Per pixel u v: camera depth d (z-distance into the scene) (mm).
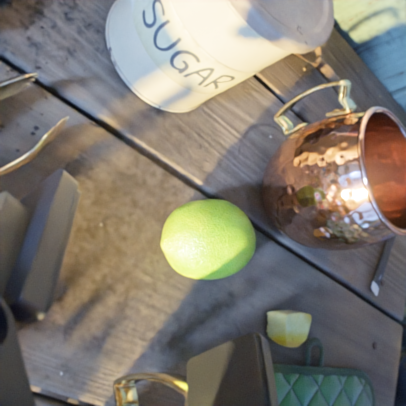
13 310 74
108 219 248
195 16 212
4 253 84
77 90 251
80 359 221
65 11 255
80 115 249
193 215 244
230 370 141
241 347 145
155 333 253
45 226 86
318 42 221
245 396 131
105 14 273
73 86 249
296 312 297
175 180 284
